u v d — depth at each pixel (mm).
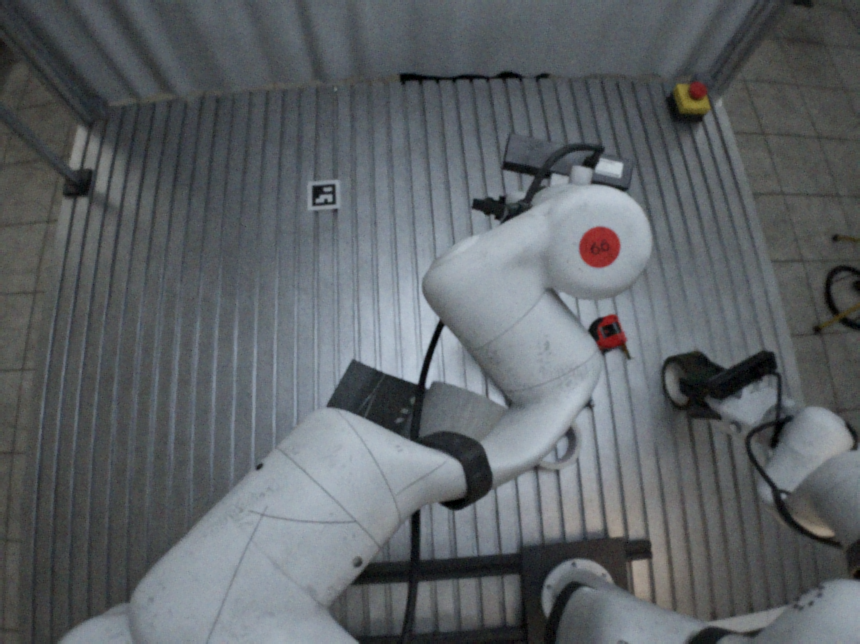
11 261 1824
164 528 856
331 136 1082
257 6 910
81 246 1009
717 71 1086
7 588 1492
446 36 1015
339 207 1033
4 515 1560
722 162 1078
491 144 1080
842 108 2083
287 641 225
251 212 1029
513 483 897
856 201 1938
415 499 278
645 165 1071
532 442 314
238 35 972
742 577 836
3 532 1544
